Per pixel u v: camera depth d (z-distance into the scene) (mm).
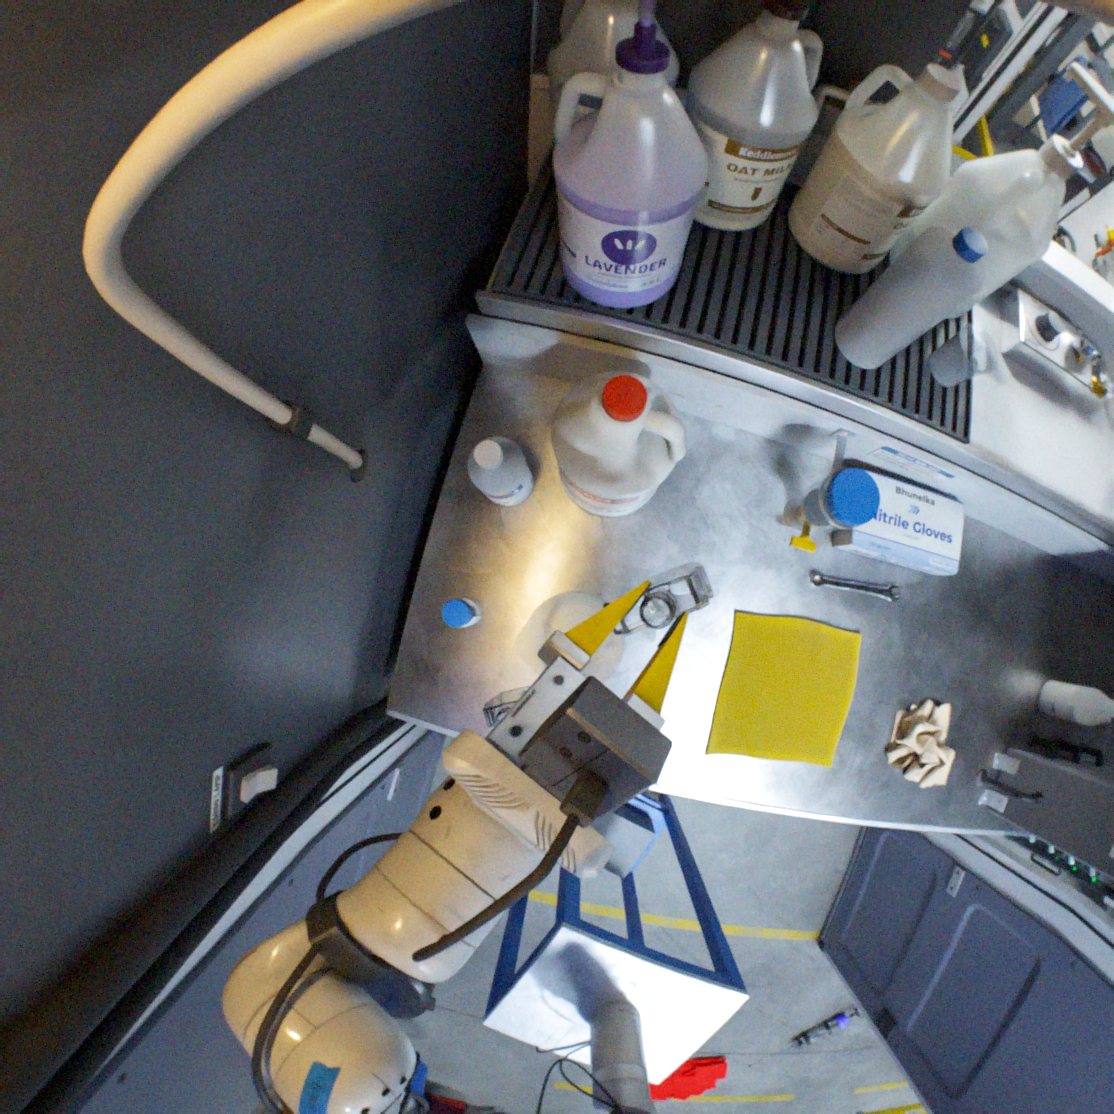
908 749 681
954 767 699
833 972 1608
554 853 135
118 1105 189
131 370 155
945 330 556
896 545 647
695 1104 1575
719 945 818
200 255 169
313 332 304
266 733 390
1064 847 492
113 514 169
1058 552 692
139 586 198
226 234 179
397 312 439
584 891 1628
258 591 334
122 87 82
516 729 261
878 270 551
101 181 97
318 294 290
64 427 127
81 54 61
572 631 319
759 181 450
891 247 497
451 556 712
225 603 290
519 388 721
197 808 278
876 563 712
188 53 97
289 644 411
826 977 1607
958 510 650
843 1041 1588
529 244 550
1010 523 669
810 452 716
